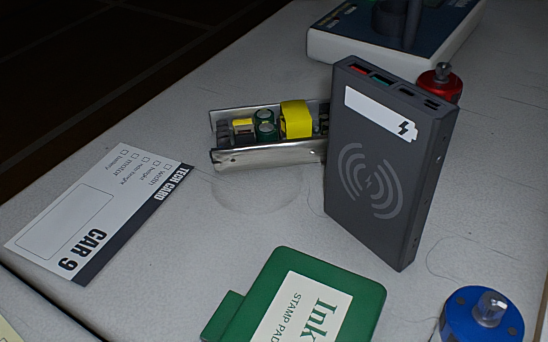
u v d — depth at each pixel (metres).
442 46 0.430
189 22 2.328
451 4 0.496
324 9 0.594
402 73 0.430
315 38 0.466
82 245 0.309
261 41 0.531
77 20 2.399
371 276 0.284
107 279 0.289
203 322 0.264
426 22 0.464
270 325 0.238
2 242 0.314
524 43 0.509
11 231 0.322
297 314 0.243
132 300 0.277
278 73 0.476
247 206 0.333
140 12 2.447
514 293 0.272
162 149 0.386
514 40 0.515
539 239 0.302
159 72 1.956
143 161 0.373
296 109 0.374
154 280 0.287
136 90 1.852
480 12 0.513
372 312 0.243
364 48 0.439
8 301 0.278
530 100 0.424
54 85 1.904
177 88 0.459
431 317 0.263
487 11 0.575
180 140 0.395
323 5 0.604
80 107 1.771
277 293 0.252
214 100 0.441
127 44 2.165
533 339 0.244
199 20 2.345
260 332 0.236
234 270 0.291
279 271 0.264
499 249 0.297
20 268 0.301
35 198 0.346
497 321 0.201
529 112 0.410
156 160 0.373
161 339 0.257
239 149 0.345
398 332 0.256
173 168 0.365
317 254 0.298
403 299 0.272
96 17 2.420
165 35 2.225
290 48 0.516
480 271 0.285
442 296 0.273
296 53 0.507
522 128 0.392
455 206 0.327
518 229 0.309
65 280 0.289
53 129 1.665
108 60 2.051
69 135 1.636
